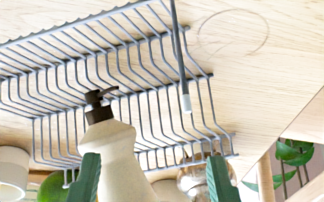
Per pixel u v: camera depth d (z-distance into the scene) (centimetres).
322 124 91.9
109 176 46.6
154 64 45.1
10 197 65.5
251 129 60.3
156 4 42.4
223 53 47.9
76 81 47.7
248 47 47.1
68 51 48.0
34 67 50.3
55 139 63.3
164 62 44.7
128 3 38.2
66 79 48.2
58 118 56.7
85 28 45.2
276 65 49.4
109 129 46.8
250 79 51.5
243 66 49.6
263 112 57.0
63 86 53.1
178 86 51.6
